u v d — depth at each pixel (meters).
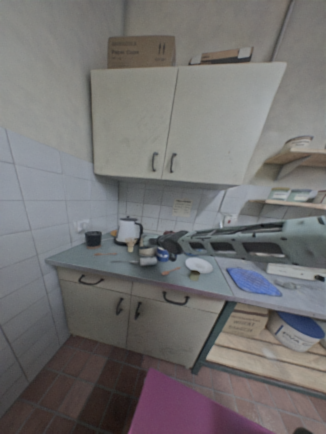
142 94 0.512
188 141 0.539
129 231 0.722
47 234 0.514
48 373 0.628
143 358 0.725
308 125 0.667
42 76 0.388
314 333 0.668
